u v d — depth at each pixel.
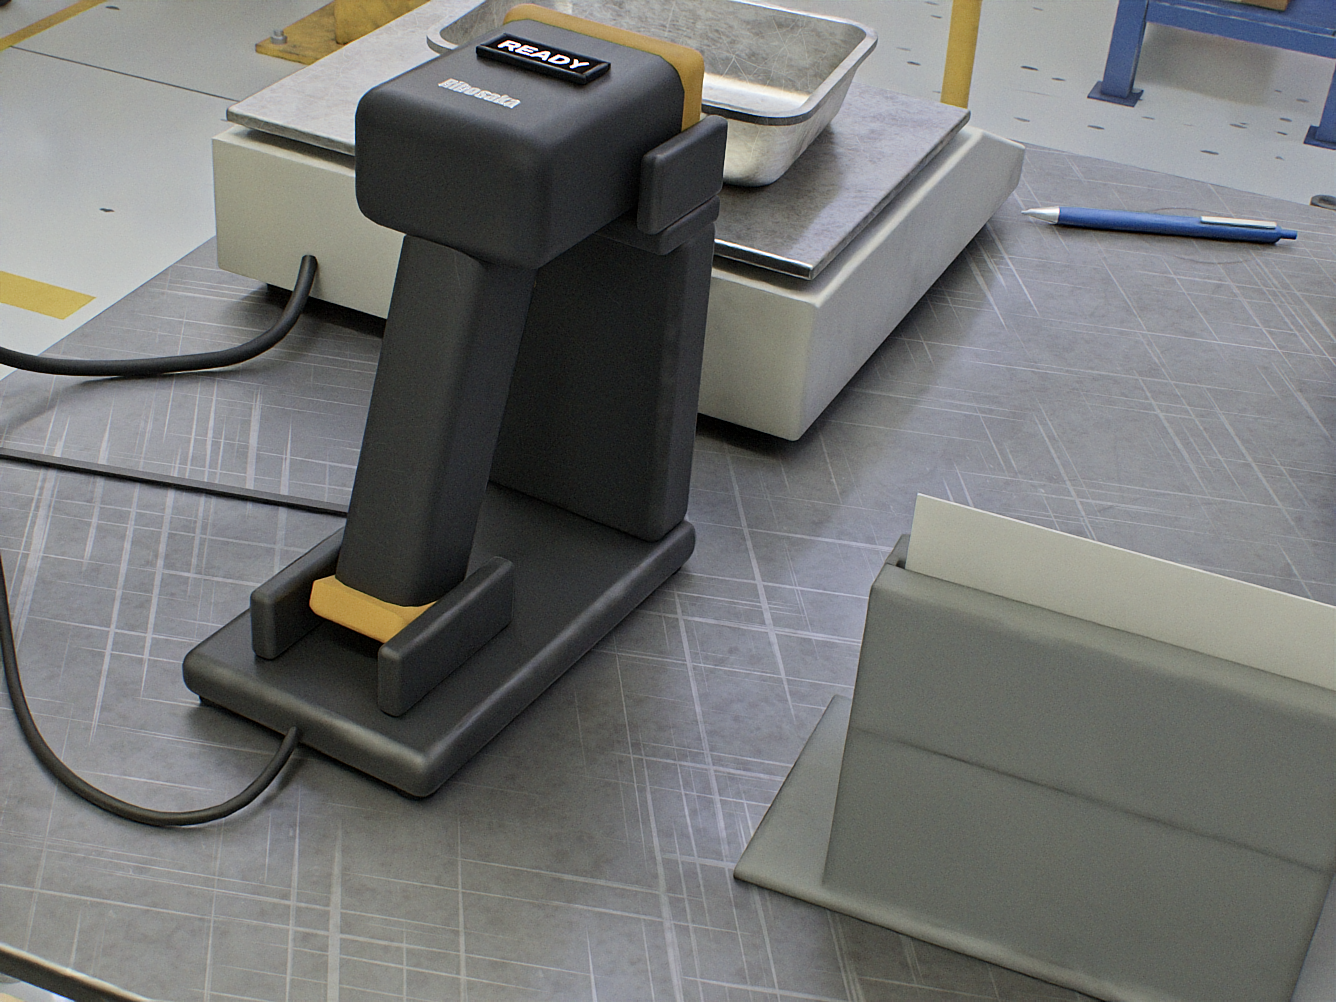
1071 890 0.591
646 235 0.668
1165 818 0.566
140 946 0.590
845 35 0.914
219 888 0.612
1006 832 0.589
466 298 0.633
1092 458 0.862
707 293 0.707
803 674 0.722
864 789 0.601
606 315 0.707
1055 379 0.918
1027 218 1.061
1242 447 0.880
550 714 0.693
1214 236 1.054
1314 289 1.017
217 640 0.680
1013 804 0.583
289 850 0.628
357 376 0.872
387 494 0.655
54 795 0.640
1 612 0.697
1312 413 0.910
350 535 0.665
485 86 0.631
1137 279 1.010
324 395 0.856
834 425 0.869
